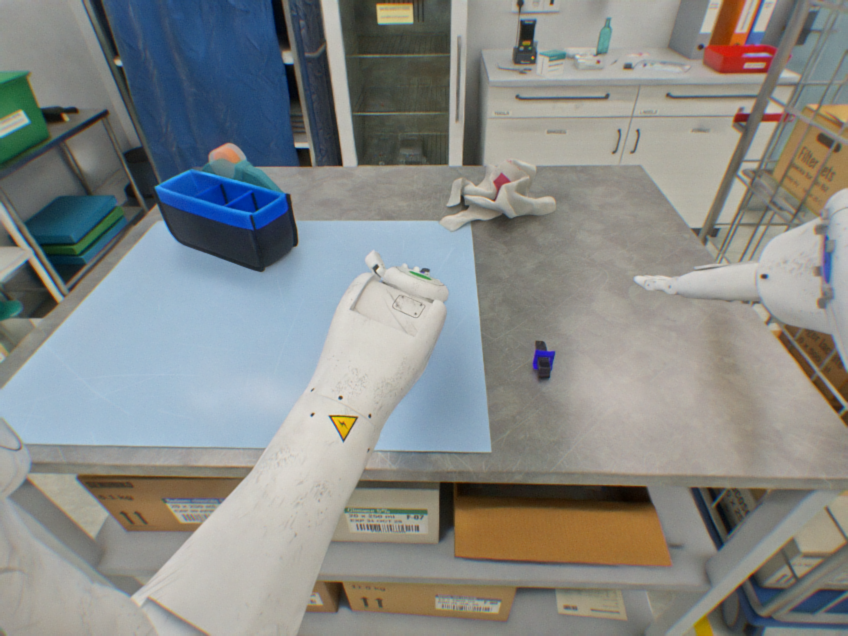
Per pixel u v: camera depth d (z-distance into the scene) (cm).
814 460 59.1
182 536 93.4
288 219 92.6
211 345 76.9
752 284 40.0
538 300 84.4
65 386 70.7
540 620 115.1
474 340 76.6
